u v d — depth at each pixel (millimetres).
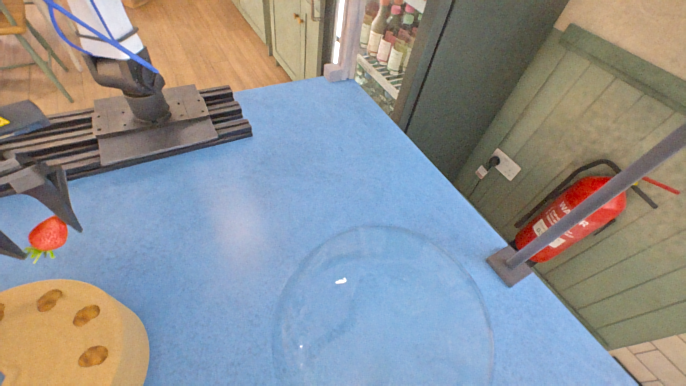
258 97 746
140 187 536
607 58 942
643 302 1093
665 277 1012
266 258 486
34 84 1934
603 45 940
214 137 589
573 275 1289
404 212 584
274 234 515
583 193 989
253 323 423
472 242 563
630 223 1048
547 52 1094
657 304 1058
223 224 514
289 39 2025
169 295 431
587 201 382
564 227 417
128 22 459
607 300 1201
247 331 416
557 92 1109
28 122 338
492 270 531
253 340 410
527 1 852
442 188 639
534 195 1322
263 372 389
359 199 589
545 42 1089
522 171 1334
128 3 2713
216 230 505
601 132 1033
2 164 251
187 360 385
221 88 699
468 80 995
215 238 495
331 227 540
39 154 534
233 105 671
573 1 981
